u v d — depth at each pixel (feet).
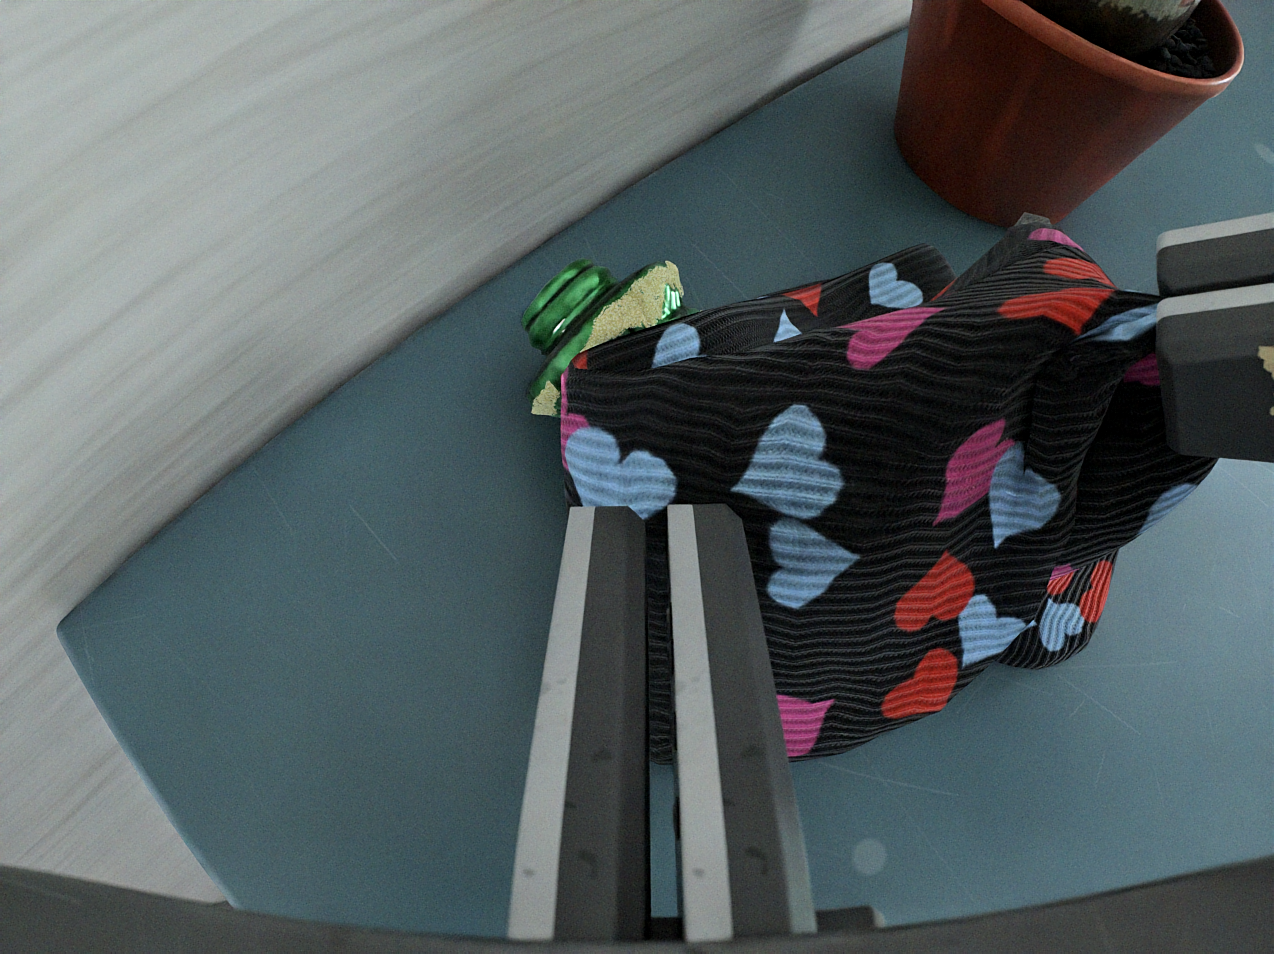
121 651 0.428
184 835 0.390
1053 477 0.326
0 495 0.346
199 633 0.439
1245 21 0.932
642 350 0.414
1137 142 0.503
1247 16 0.941
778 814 0.179
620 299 0.422
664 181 0.619
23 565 0.393
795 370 0.347
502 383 0.529
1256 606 0.515
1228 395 0.246
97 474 0.404
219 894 1.268
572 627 0.245
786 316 0.494
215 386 0.441
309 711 0.429
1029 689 0.475
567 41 0.453
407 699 0.439
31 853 0.611
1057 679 0.479
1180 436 0.275
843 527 0.334
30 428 0.339
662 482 0.367
